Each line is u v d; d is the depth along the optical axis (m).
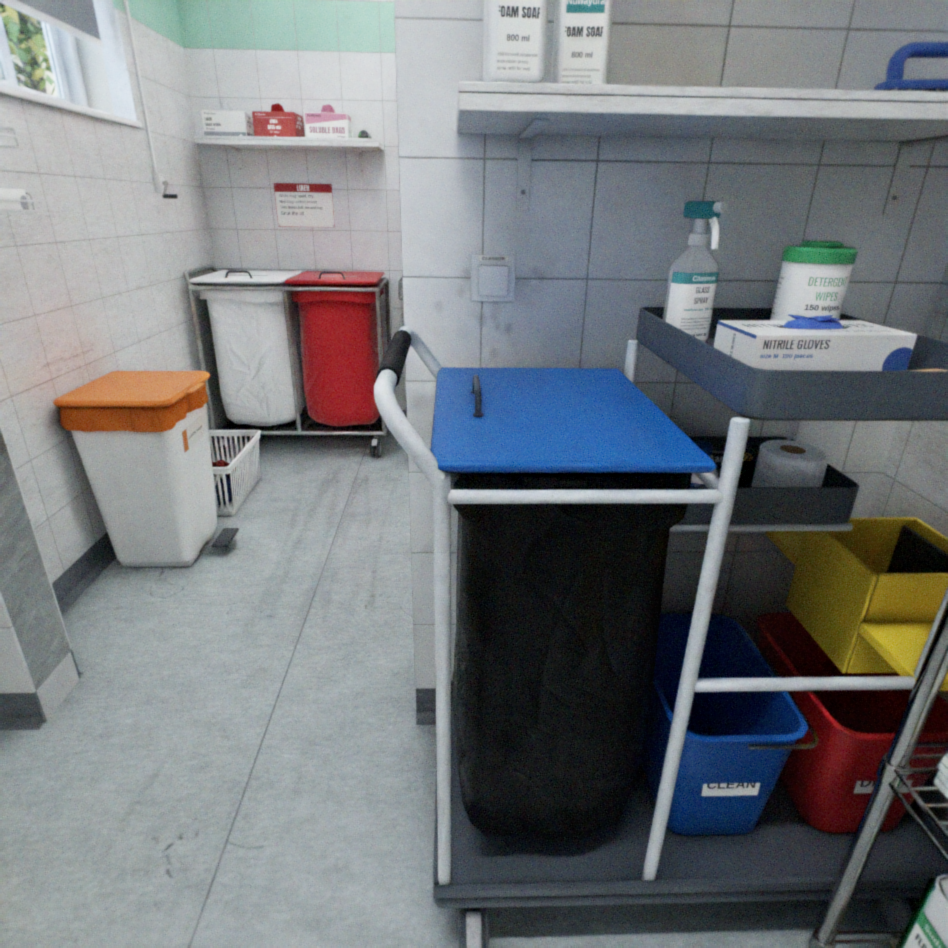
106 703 1.638
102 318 2.256
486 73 0.856
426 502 1.349
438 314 1.186
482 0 0.987
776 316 1.041
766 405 0.701
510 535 0.814
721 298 1.189
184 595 2.094
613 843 1.126
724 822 1.121
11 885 1.199
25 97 1.820
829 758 1.076
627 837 1.137
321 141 2.883
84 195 2.146
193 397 2.151
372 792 1.400
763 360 0.858
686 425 1.294
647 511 0.776
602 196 1.109
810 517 1.026
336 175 3.175
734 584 1.463
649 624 0.897
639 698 0.949
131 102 2.475
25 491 1.848
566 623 0.860
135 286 2.492
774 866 1.090
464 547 0.864
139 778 1.426
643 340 1.082
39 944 1.104
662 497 0.747
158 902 1.174
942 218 1.142
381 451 3.299
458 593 1.051
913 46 0.863
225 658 1.806
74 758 1.475
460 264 1.149
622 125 0.929
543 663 0.897
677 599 1.475
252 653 1.828
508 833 1.049
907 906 1.097
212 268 3.223
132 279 2.469
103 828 1.311
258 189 3.191
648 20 1.004
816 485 1.045
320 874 1.227
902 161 1.097
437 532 0.756
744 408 0.714
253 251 3.312
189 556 2.231
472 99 0.810
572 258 1.151
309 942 1.113
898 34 1.022
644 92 0.813
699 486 1.053
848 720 1.322
